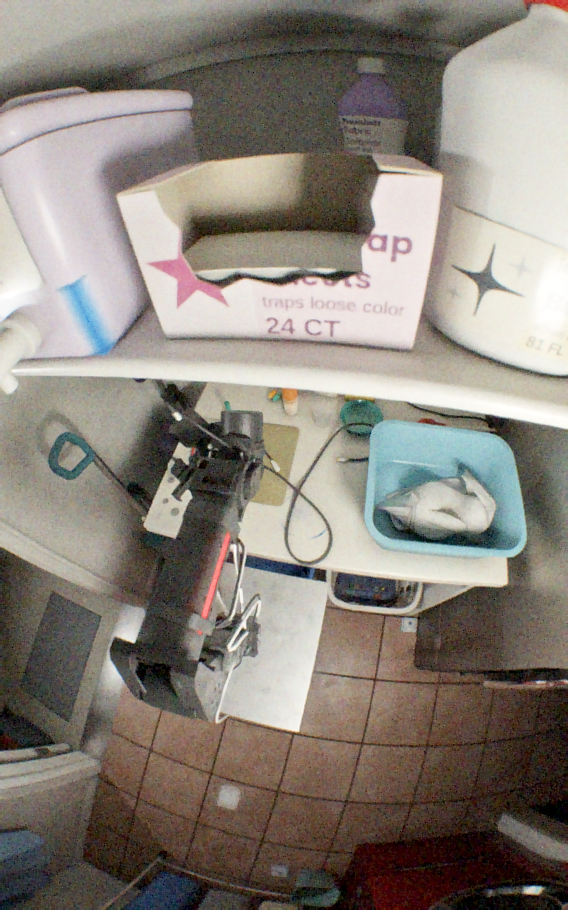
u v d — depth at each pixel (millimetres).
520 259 123
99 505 1141
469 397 172
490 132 84
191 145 251
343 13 181
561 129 57
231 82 406
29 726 1031
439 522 665
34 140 101
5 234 139
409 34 221
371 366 188
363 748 1023
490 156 94
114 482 958
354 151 388
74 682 1265
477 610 793
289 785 948
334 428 936
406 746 993
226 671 355
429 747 963
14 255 153
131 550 1376
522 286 133
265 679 550
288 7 170
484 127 84
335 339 200
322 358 197
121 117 151
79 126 123
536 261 118
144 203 144
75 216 156
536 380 170
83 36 134
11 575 1651
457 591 868
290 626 610
